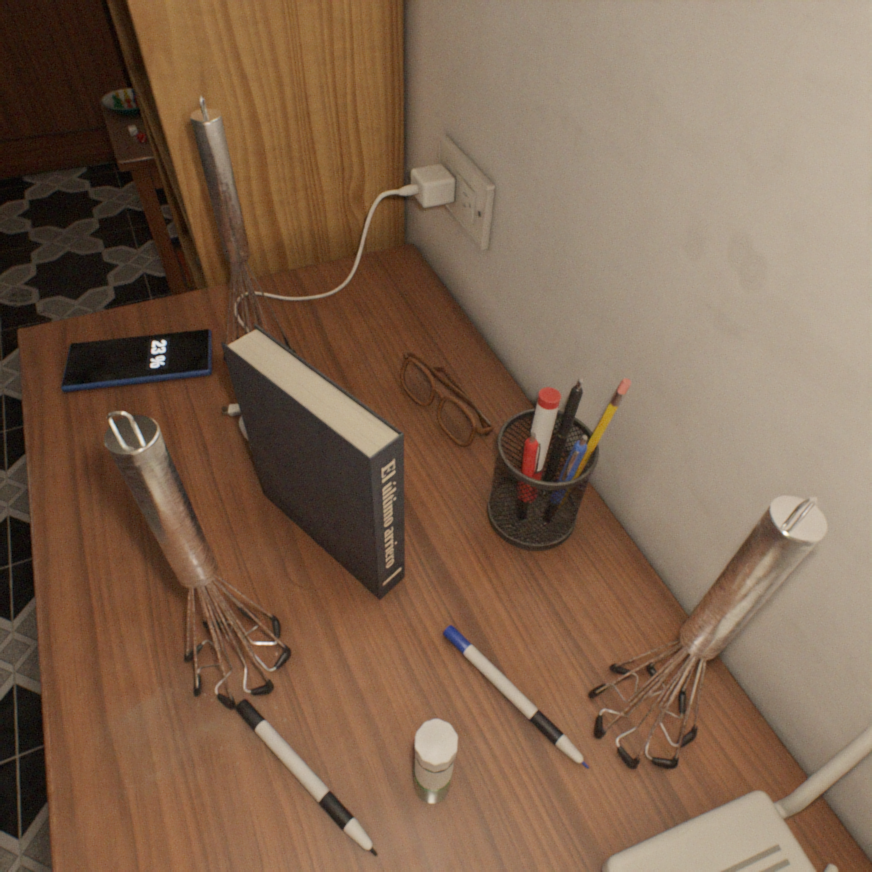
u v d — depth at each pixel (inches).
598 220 20.14
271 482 22.51
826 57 12.39
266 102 28.24
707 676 20.19
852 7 11.72
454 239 30.48
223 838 17.01
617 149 18.42
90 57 88.45
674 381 19.08
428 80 28.12
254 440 21.26
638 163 17.81
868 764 16.60
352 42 27.96
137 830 17.07
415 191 27.60
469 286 30.47
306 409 16.94
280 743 18.13
